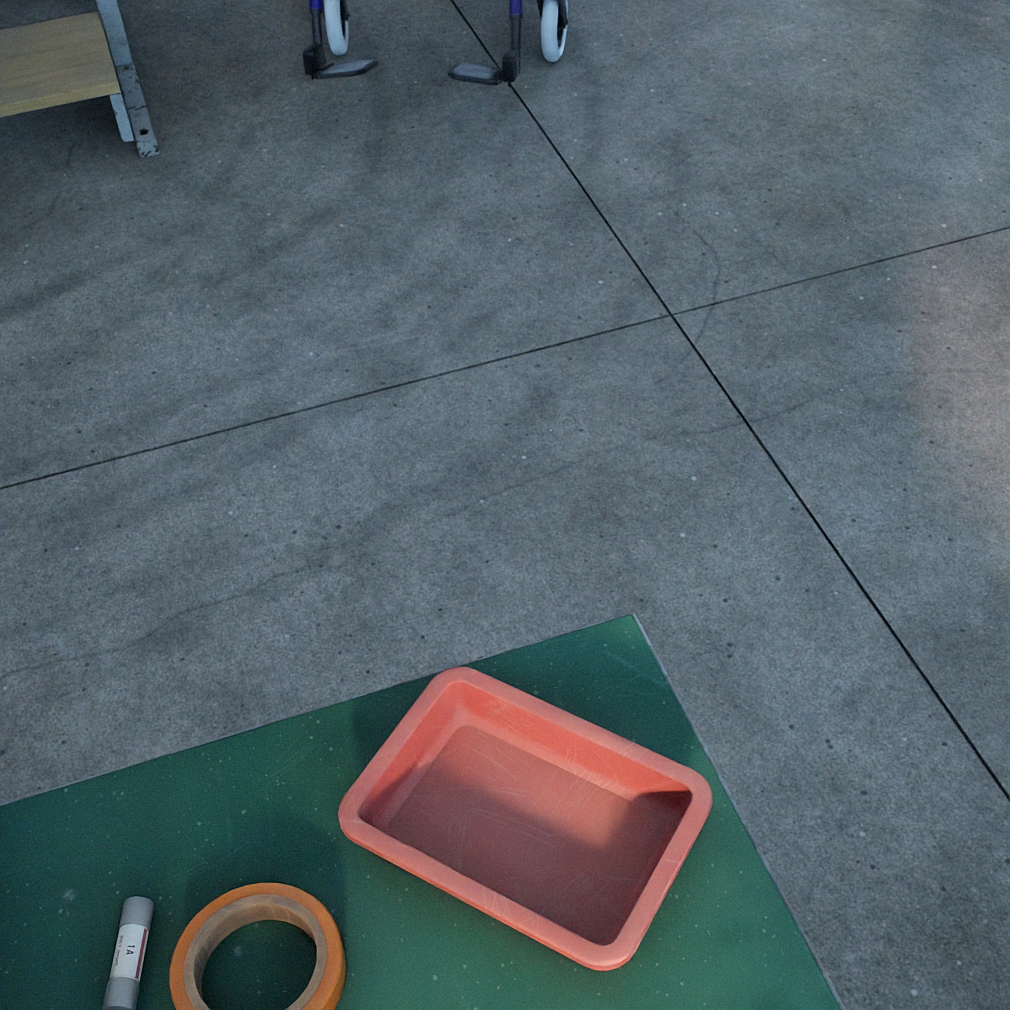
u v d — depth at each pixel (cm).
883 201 210.2
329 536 165.9
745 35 249.0
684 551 161.6
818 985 42.5
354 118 234.7
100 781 48.9
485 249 206.1
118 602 160.0
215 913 43.8
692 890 44.9
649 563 160.5
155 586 161.5
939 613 153.3
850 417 176.5
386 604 157.9
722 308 193.5
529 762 48.3
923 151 219.5
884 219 206.8
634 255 203.3
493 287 199.4
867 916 128.4
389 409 181.6
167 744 145.6
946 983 123.5
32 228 215.6
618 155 222.7
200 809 47.9
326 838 46.9
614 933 43.6
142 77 248.2
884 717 143.9
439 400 182.4
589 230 208.3
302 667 152.0
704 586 157.6
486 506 168.2
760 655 150.3
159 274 205.4
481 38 252.8
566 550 162.5
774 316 191.7
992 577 156.6
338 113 236.1
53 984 43.6
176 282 203.7
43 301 201.9
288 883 45.8
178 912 45.2
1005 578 156.4
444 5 262.8
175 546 165.9
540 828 46.4
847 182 214.2
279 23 260.6
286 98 240.6
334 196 218.0
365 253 206.8
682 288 197.1
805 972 42.8
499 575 160.2
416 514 167.8
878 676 147.6
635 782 46.9
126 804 48.2
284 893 44.2
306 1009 41.5
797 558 160.0
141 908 44.3
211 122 235.9
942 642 150.5
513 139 227.6
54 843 47.2
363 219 213.1
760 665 149.4
